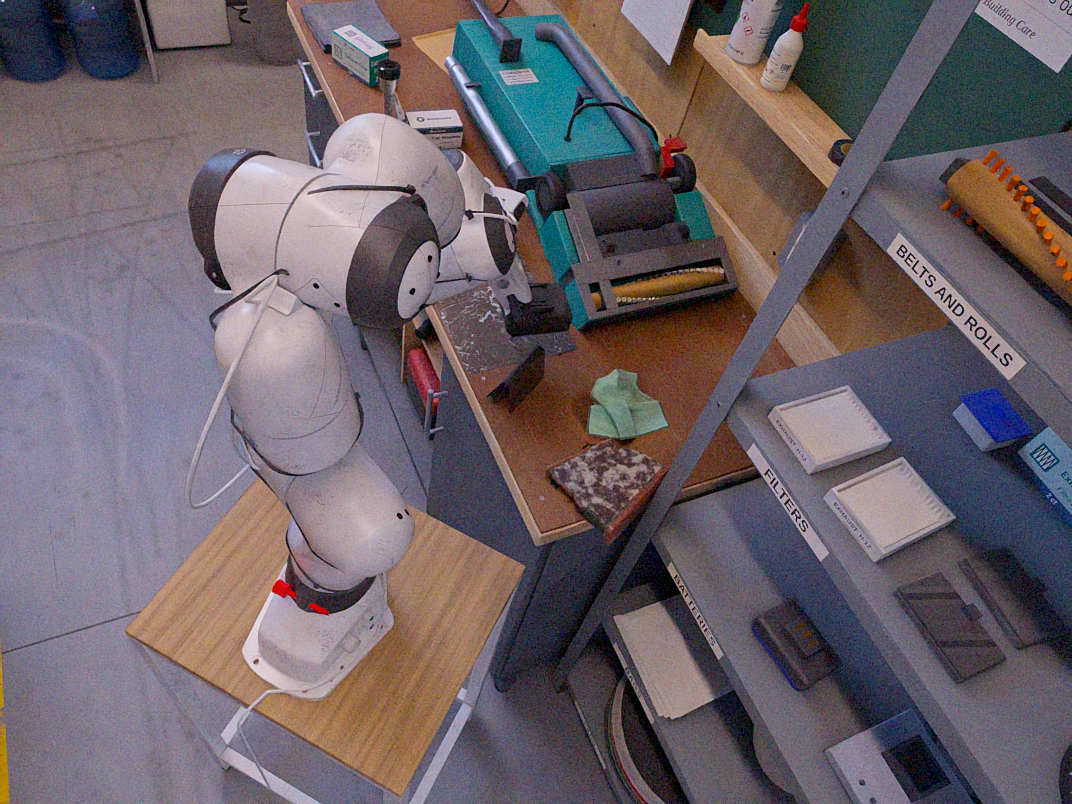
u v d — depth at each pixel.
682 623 1.504
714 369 1.469
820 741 1.096
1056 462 0.953
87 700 1.775
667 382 1.432
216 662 1.076
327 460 0.754
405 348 2.189
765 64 1.367
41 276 2.495
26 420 2.179
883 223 0.716
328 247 0.605
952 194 0.702
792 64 1.274
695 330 1.525
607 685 1.850
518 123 1.588
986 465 0.996
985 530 0.934
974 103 1.061
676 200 1.553
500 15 2.157
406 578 1.190
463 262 0.994
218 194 0.625
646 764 1.632
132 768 1.707
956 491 0.963
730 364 0.971
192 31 3.302
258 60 3.393
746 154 1.525
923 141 1.145
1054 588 0.898
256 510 1.221
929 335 1.131
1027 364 0.621
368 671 1.099
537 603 1.498
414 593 1.178
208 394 2.320
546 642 1.747
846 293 1.375
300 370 0.642
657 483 1.241
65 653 1.828
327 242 0.605
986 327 0.645
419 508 2.195
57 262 2.540
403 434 2.205
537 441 1.309
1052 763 0.773
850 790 1.047
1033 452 0.979
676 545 1.252
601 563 1.461
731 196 1.595
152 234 2.678
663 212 1.542
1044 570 0.911
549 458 1.292
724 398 0.999
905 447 0.994
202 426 2.251
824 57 1.273
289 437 0.699
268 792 1.718
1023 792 0.751
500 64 1.677
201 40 3.346
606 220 1.495
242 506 1.222
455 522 1.794
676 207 1.554
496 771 1.813
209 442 2.223
